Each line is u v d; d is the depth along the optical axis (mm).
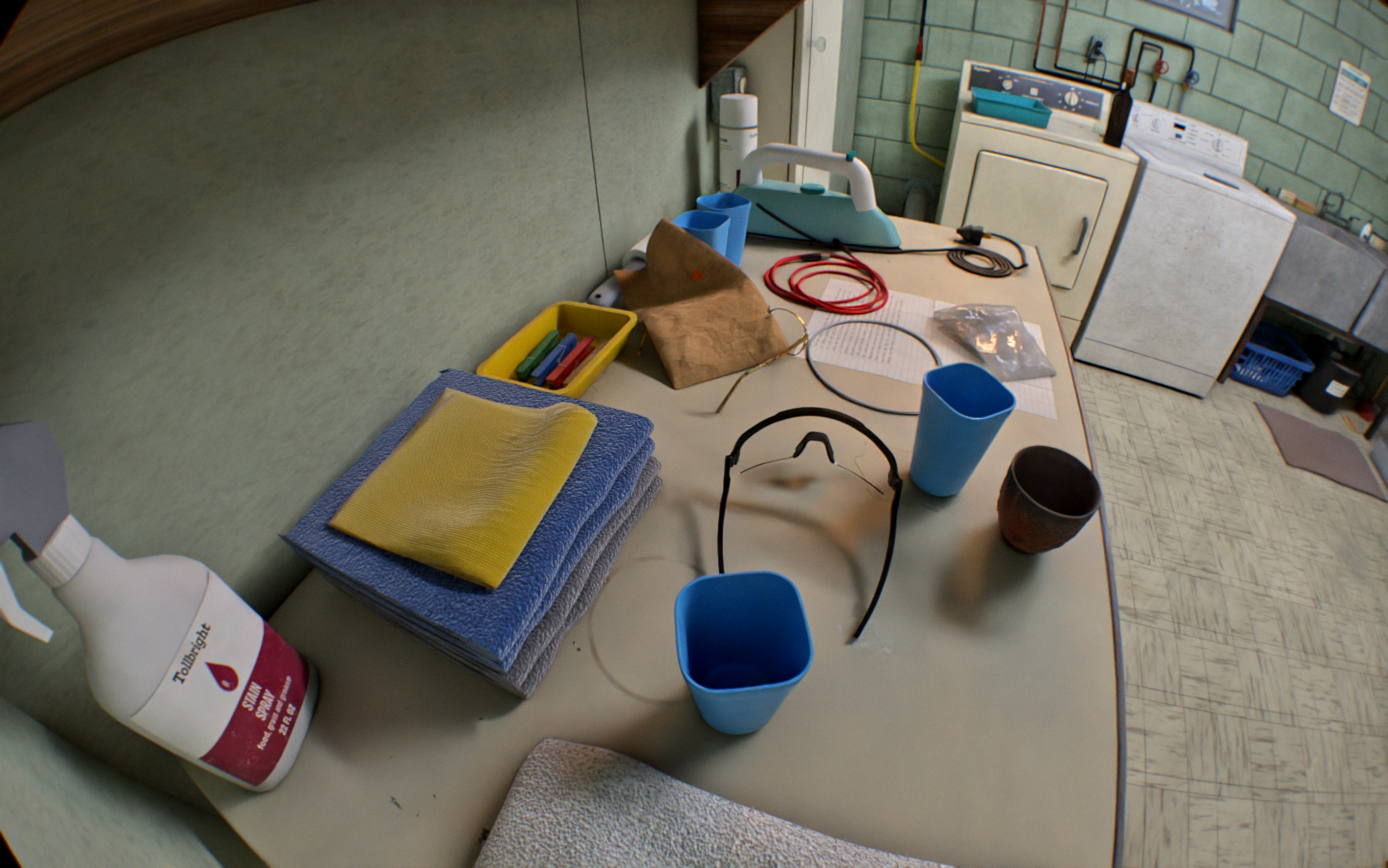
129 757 230
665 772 267
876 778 277
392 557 304
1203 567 1283
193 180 232
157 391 247
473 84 421
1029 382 553
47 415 178
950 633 345
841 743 295
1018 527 361
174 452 265
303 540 310
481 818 260
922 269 760
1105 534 396
